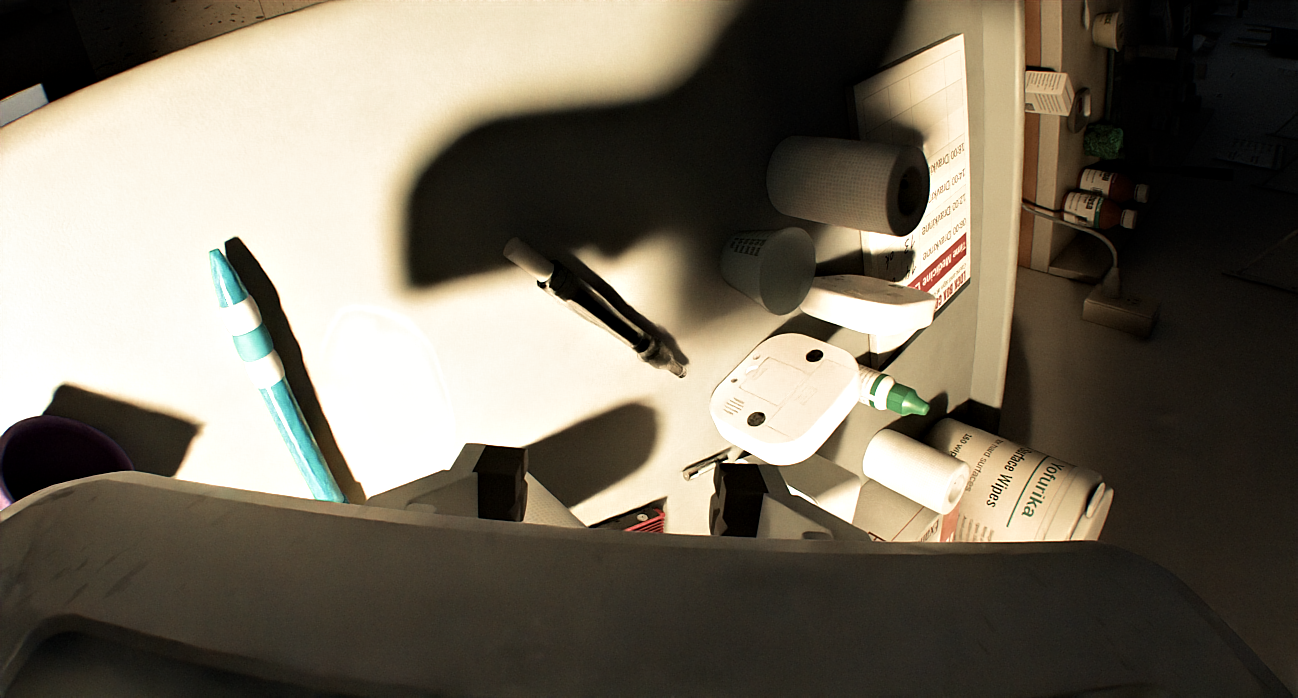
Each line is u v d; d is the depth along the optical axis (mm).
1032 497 468
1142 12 1178
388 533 88
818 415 306
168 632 61
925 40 386
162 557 73
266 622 66
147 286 169
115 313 165
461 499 125
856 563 91
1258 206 1144
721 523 137
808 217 322
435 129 214
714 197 308
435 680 63
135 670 57
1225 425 677
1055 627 76
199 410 189
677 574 86
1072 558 93
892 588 85
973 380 599
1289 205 1117
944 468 443
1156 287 977
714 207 310
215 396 192
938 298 480
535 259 244
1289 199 1140
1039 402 815
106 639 60
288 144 185
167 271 172
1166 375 788
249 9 914
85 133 145
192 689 57
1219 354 790
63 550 69
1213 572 523
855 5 332
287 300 199
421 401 241
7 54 691
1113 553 94
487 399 261
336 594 73
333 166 196
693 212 302
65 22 735
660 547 92
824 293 343
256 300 193
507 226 244
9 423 150
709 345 337
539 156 243
